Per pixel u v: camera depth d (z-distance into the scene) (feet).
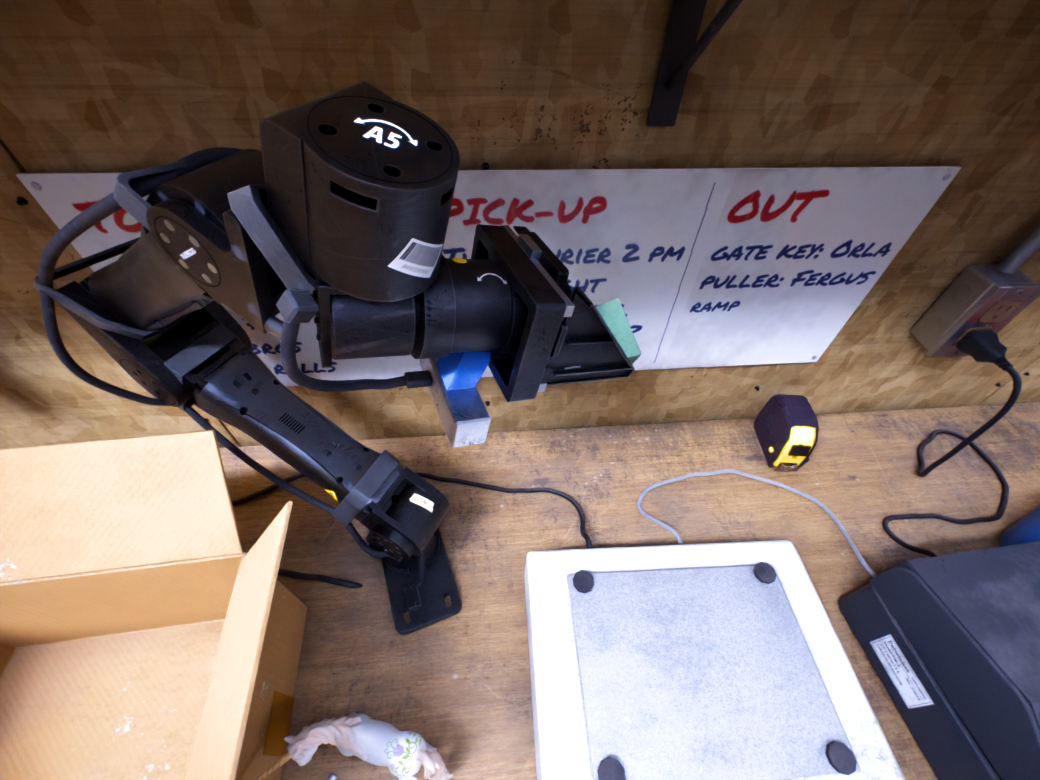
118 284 1.038
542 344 0.822
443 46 1.077
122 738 1.393
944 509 2.029
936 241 1.638
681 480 2.089
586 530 1.912
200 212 0.684
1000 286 1.619
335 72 1.096
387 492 1.430
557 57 1.114
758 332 1.870
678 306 1.723
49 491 1.158
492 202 1.348
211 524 1.235
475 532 1.891
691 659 1.332
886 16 1.112
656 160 1.326
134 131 1.151
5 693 1.460
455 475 2.071
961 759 1.295
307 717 1.458
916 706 1.417
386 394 1.994
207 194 0.677
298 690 1.506
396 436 2.235
